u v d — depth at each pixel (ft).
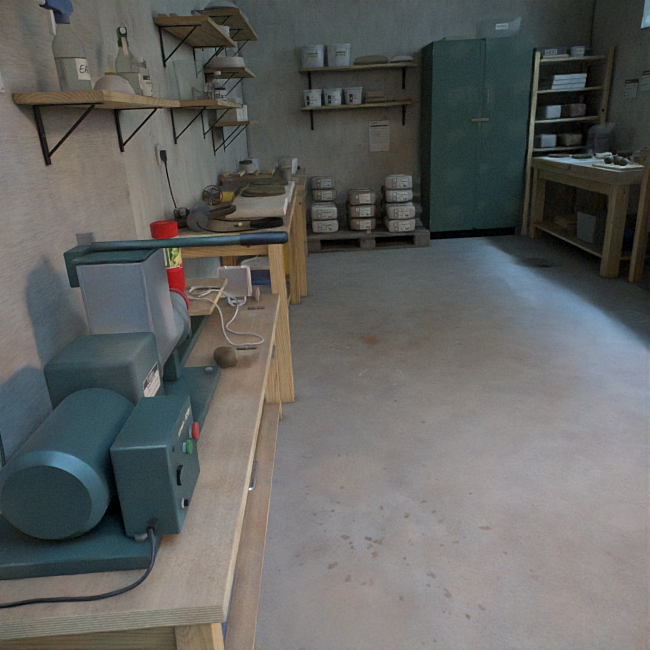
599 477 6.541
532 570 5.287
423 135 19.008
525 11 18.322
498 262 15.811
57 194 4.925
